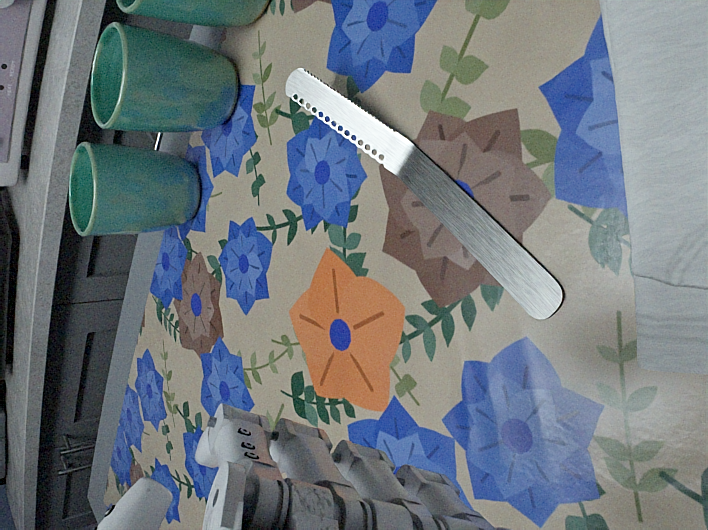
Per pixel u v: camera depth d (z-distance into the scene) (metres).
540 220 0.248
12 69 0.632
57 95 0.616
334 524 0.106
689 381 0.202
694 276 0.190
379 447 0.334
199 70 0.393
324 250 0.362
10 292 0.916
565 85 0.234
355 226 0.339
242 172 0.431
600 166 0.225
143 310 0.602
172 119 0.398
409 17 0.297
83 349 0.909
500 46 0.256
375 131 0.307
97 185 0.407
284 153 0.389
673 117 0.189
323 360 0.369
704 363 0.194
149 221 0.453
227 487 0.103
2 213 0.825
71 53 0.576
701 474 0.199
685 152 0.188
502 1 0.253
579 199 0.233
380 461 0.157
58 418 0.980
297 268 0.384
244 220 0.432
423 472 0.164
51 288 0.766
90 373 0.967
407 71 0.301
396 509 0.120
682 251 0.191
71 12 0.571
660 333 0.203
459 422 0.288
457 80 0.277
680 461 0.205
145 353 0.604
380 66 0.316
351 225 0.341
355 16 0.328
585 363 0.235
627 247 0.219
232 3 0.369
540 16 0.240
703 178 0.186
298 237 0.382
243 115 0.426
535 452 0.255
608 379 0.227
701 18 0.178
